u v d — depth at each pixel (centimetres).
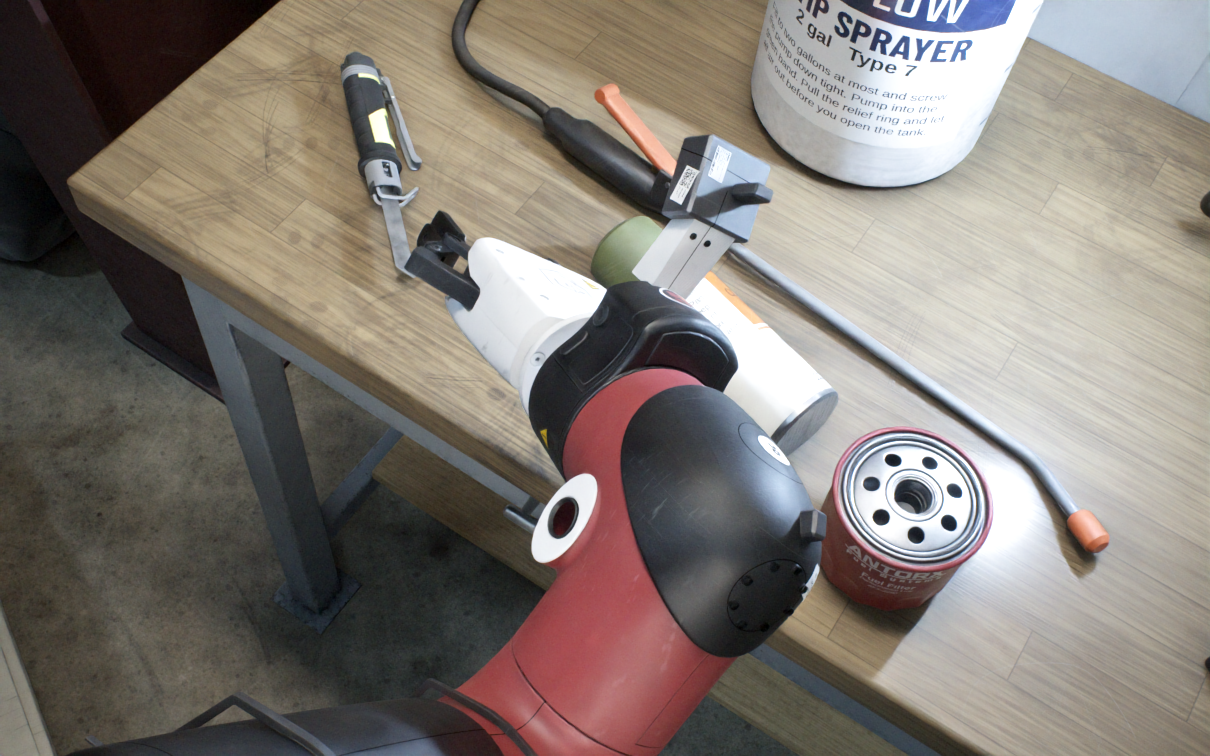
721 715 176.5
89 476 188.9
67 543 183.3
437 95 108.1
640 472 55.3
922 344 98.2
